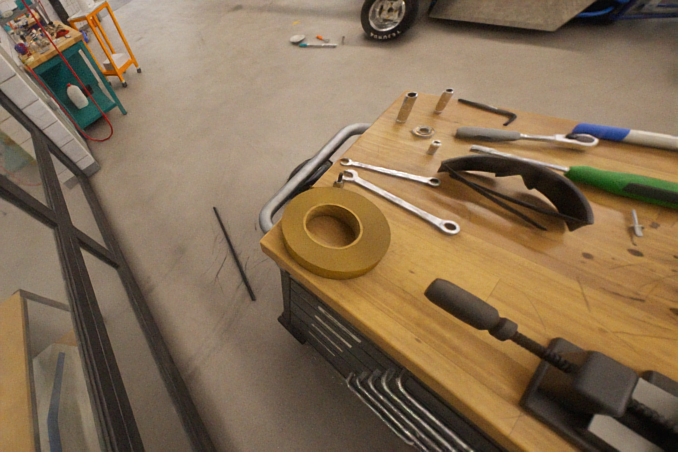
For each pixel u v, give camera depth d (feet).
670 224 0.952
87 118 9.246
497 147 1.333
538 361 0.854
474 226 1.150
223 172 6.080
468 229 1.150
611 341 0.830
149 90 10.183
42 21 13.327
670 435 0.628
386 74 6.336
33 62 7.127
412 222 1.243
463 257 1.093
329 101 6.403
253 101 7.449
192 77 9.663
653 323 0.825
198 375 3.725
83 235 4.081
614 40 4.878
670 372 0.760
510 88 4.968
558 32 5.421
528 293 0.961
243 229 4.963
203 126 7.490
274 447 3.032
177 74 10.255
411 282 1.098
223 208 5.429
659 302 0.847
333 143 1.981
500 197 1.115
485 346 0.913
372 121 5.570
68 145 6.937
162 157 7.212
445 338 0.959
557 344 0.840
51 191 4.125
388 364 1.374
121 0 24.500
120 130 8.949
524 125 1.358
